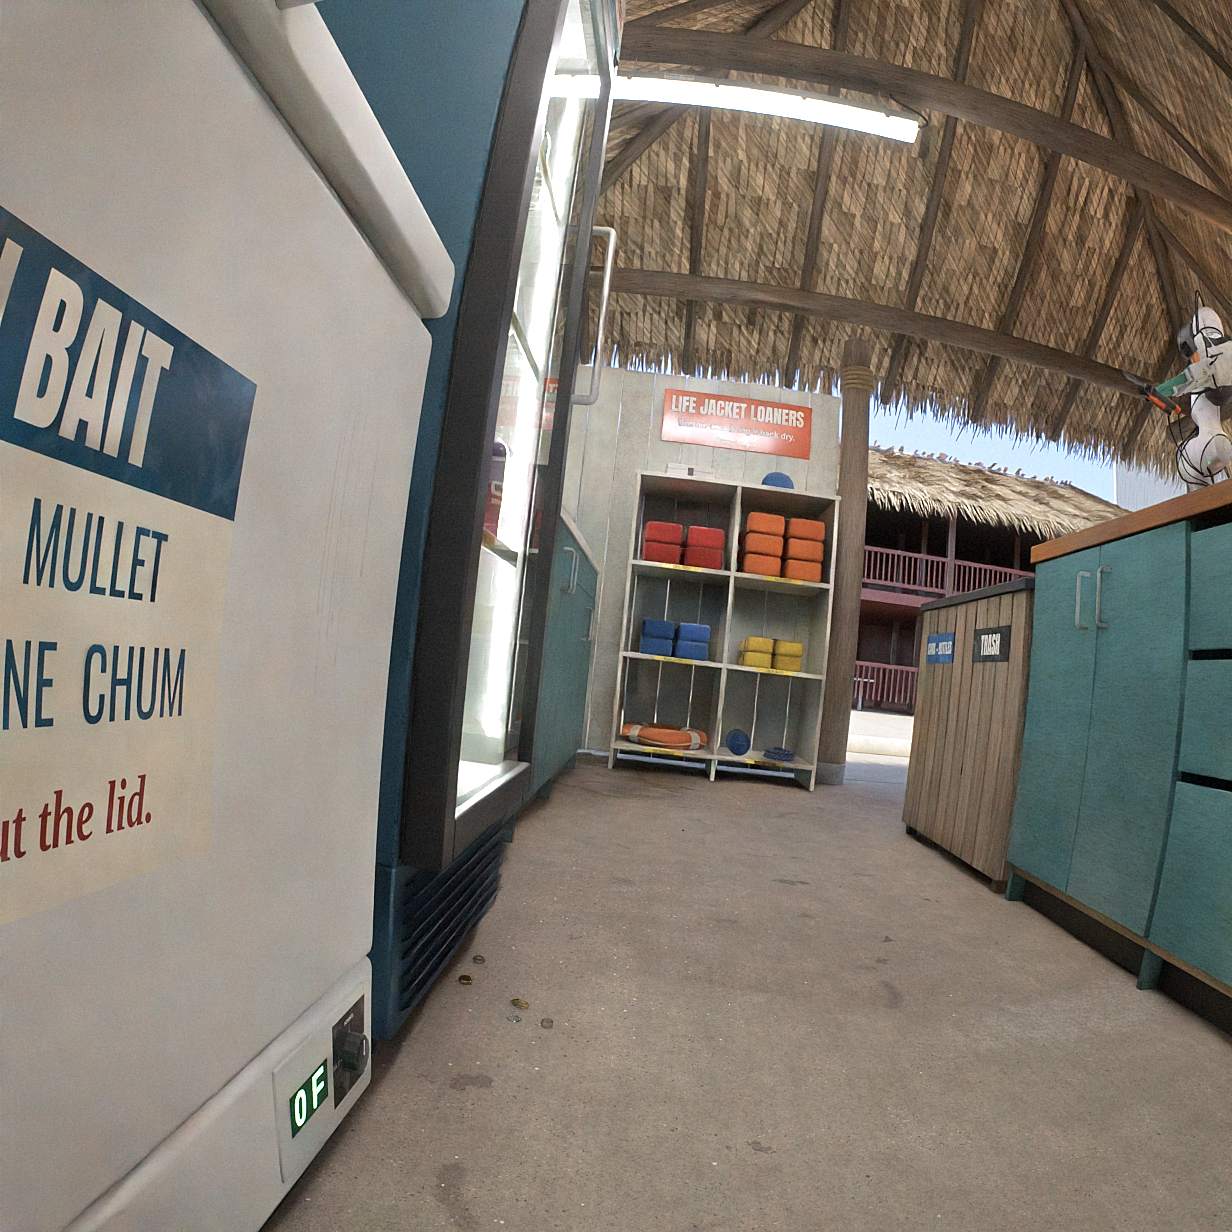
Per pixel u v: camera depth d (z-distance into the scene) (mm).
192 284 339
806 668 4450
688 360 5192
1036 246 3976
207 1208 368
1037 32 2950
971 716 2353
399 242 600
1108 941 1402
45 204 212
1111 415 4878
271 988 503
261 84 364
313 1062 569
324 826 605
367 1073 716
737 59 2388
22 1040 228
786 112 2401
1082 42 2812
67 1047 262
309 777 571
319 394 521
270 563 482
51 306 235
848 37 3340
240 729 458
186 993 383
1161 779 1229
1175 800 1167
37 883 256
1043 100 3288
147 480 332
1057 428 5000
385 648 728
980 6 2951
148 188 279
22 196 197
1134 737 1359
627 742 4163
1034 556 1966
